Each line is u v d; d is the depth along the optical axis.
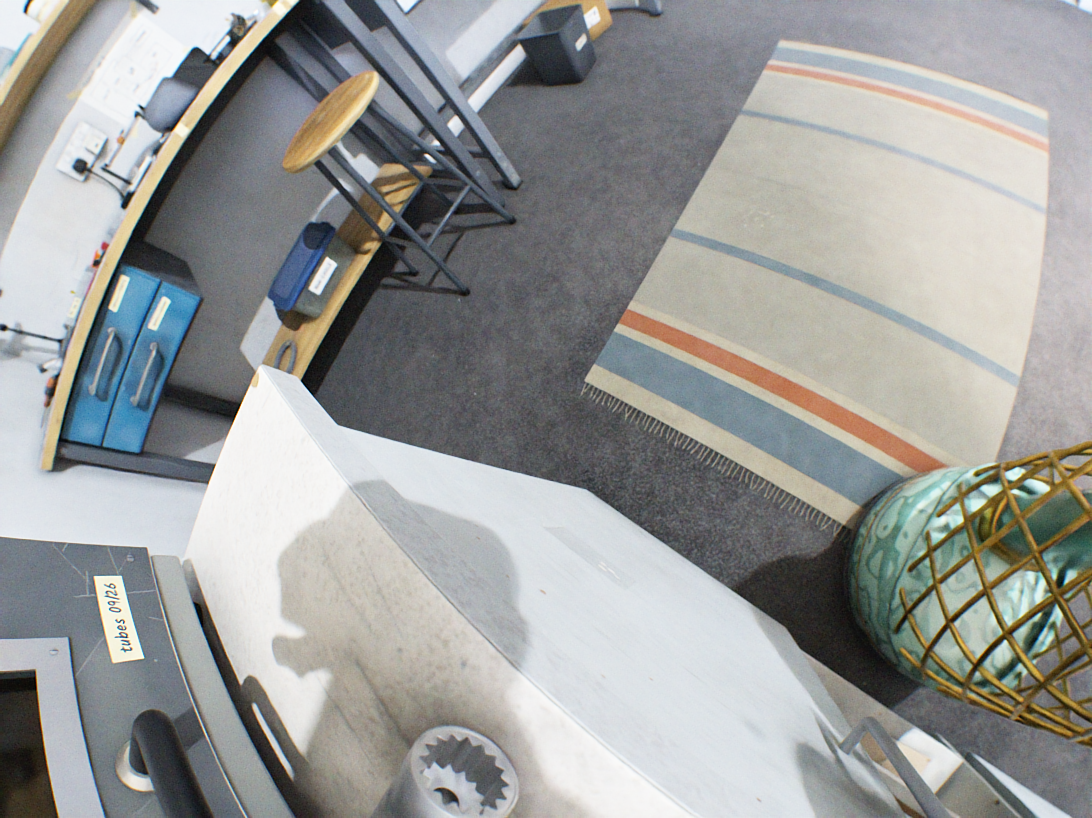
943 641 0.393
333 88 1.042
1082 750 0.267
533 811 0.088
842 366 0.702
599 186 1.086
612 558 0.386
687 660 0.231
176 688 0.115
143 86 0.631
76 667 0.088
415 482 0.264
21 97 0.381
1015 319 0.521
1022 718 0.204
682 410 0.843
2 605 0.079
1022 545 0.316
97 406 0.604
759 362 0.787
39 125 0.477
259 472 0.182
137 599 0.135
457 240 1.299
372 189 0.845
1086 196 0.421
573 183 1.133
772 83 0.892
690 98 1.015
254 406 0.200
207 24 0.650
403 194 1.181
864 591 0.516
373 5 0.609
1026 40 0.477
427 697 0.112
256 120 0.931
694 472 0.807
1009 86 0.526
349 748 0.121
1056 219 0.471
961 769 0.343
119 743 0.080
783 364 0.762
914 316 0.641
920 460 0.594
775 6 0.941
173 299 0.652
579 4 1.025
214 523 0.199
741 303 0.829
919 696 0.491
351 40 0.635
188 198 0.910
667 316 0.904
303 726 0.134
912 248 0.658
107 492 0.649
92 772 0.065
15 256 0.578
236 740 0.125
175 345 0.699
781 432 0.738
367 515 0.139
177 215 0.911
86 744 0.070
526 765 0.093
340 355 1.449
